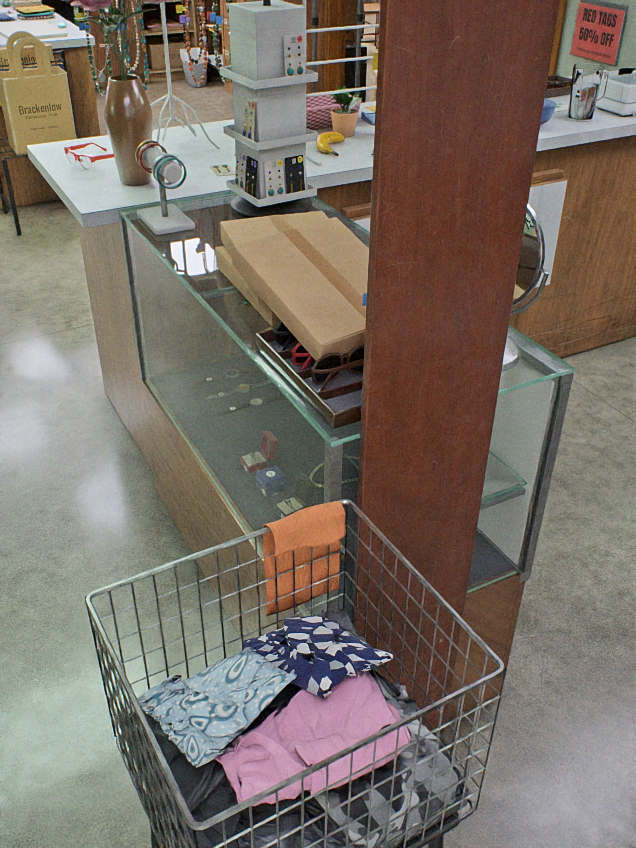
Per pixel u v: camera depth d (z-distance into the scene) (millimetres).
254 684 1104
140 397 2567
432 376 1298
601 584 2317
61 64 4233
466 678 1884
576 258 3083
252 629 2018
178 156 2488
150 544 2434
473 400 1373
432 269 1186
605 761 1867
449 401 1347
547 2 1049
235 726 1036
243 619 2071
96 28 6705
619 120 2864
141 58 6985
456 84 1048
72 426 2926
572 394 3126
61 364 3275
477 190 1151
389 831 1053
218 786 1056
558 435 1571
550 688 2028
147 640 2140
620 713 1971
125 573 2336
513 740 1909
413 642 1665
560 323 3229
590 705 1989
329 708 1083
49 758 1861
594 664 2089
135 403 2659
